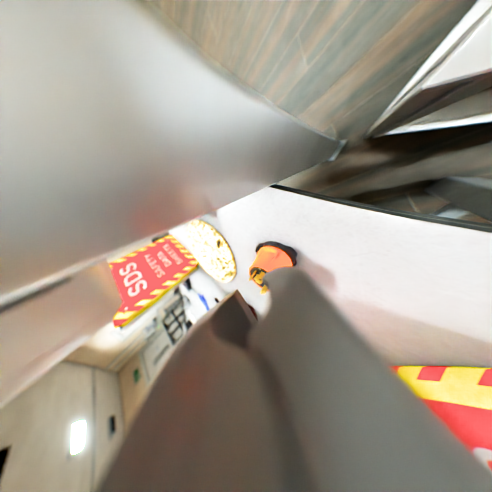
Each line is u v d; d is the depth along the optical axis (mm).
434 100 176
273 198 203
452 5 466
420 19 488
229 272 372
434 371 162
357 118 591
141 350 5097
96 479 2895
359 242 155
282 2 643
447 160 522
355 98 580
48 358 56
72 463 2563
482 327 135
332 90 610
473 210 372
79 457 2689
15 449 2024
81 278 51
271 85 738
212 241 373
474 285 127
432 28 482
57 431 2473
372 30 530
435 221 125
